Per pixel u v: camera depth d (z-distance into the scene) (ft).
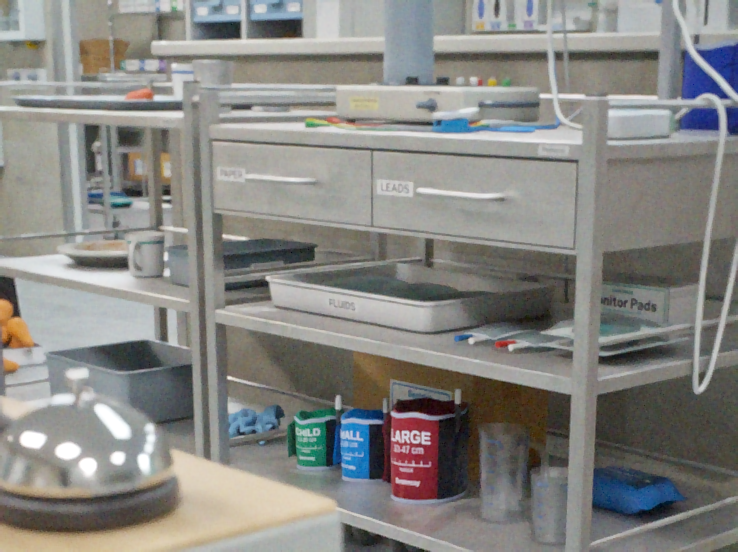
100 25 38.061
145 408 10.067
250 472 8.311
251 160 7.588
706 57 6.719
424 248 9.093
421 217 6.765
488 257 9.182
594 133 5.940
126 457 2.040
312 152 7.229
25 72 24.041
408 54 8.233
